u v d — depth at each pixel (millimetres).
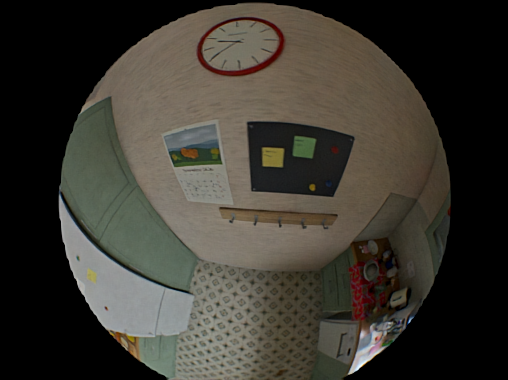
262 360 514
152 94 238
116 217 410
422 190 261
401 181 332
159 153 455
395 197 409
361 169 384
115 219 401
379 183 398
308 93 250
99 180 260
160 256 821
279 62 190
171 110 312
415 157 191
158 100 268
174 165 497
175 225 957
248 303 1163
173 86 238
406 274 274
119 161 400
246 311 1082
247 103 305
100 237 252
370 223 605
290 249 948
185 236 1089
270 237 835
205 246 1169
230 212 660
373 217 565
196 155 453
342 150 350
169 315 611
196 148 430
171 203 725
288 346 660
